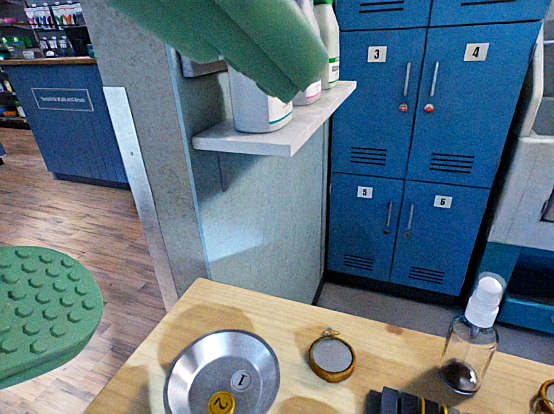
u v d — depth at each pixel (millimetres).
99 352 1391
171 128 448
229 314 396
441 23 1011
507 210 1160
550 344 1323
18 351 59
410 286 1555
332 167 1373
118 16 399
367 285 1648
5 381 58
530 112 1020
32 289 69
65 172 3021
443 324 1432
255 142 421
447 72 1064
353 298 1599
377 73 1143
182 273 589
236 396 301
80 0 408
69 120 2680
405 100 1150
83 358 1369
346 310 1534
